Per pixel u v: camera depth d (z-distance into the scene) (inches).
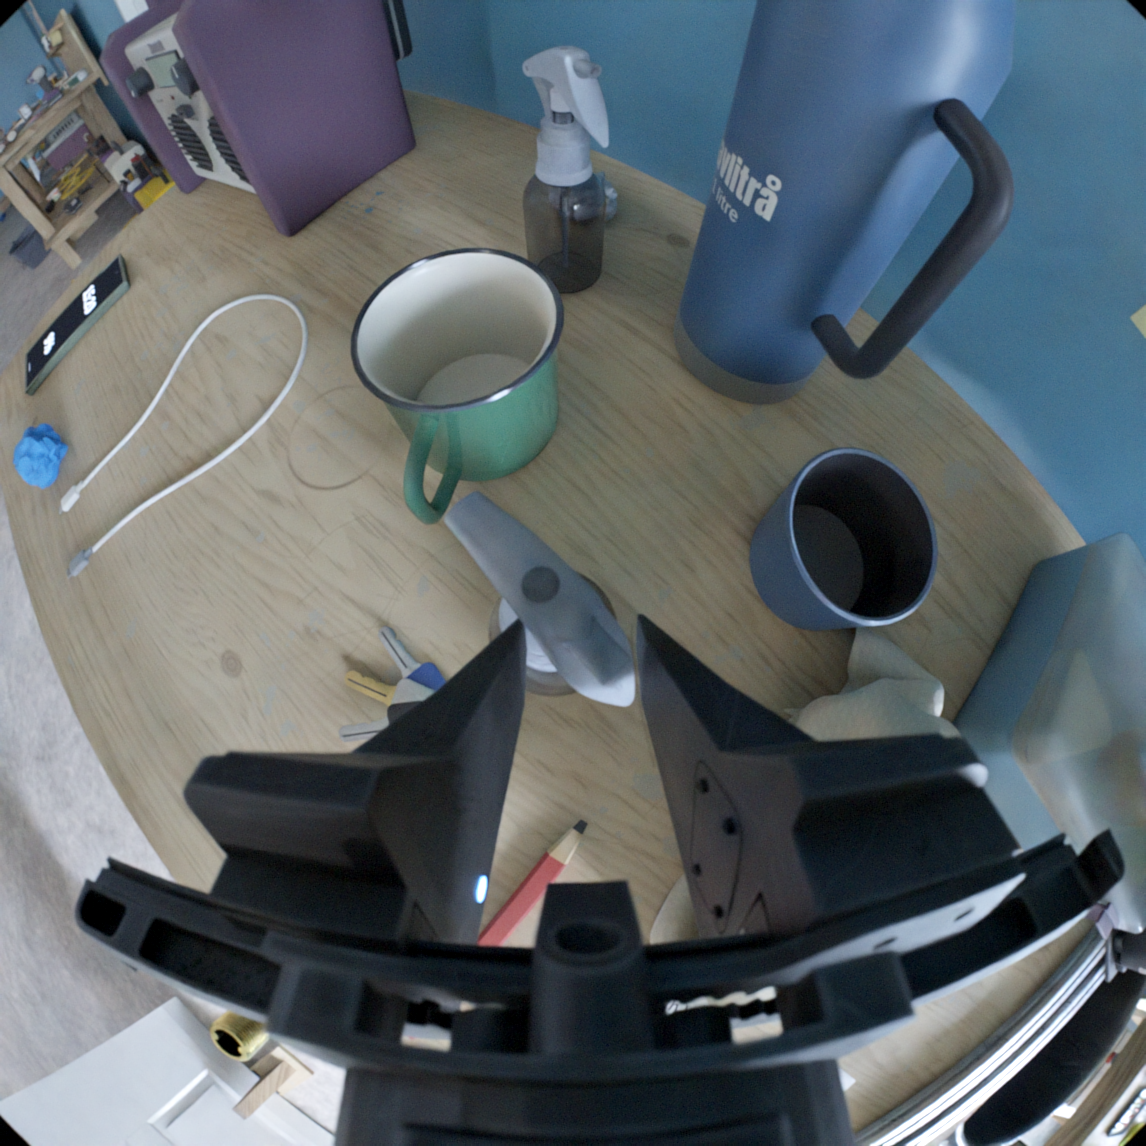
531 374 7.32
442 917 2.53
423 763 2.42
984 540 10.29
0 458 10.81
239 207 13.03
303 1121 26.51
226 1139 17.84
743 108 5.00
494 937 8.11
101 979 29.71
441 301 8.94
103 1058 15.81
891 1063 7.14
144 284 12.31
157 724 9.07
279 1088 28.40
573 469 10.49
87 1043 25.52
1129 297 5.54
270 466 10.51
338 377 11.04
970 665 9.59
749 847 2.36
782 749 2.43
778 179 5.43
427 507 8.21
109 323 11.95
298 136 9.58
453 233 12.19
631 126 12.45
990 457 10.85
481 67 12.99
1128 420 7.53
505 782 4.02
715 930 2.85
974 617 9.85
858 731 7.29
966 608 9.89
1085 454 9.46
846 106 3.81
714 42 8.11
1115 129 3.00
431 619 9.76
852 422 10.91
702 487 10.44
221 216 12.97
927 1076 6.85
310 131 9.74
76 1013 26.95
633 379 11.02
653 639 4.31
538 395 8.35
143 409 10.99
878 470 8.24
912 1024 7.44
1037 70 3.42
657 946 2.10
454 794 2.85
